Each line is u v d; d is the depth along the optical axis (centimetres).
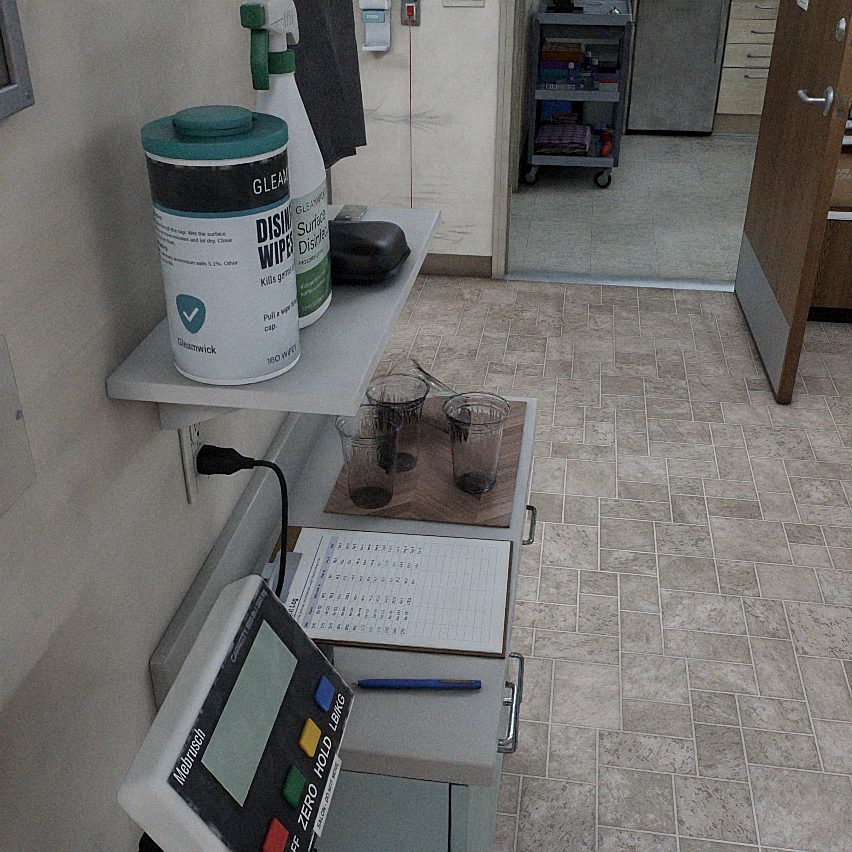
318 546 134.1
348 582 127.5
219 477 120.2
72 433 83.3
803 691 230.6
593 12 552.6
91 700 90.6
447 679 113.2
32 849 82.0
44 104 75.4
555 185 577.7
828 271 397.3
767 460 317.5
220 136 79.7
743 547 278.0
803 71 338.8
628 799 204.4
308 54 126.5
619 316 415.6
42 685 81.5
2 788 76.7
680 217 527.1
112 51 85.5
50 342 78.7
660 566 270.6
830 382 363.9
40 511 79.1
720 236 501.1
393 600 124.4
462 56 409.7
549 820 200.0
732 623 250.7
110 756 95.5
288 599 124.6
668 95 661.5
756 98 658.2
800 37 345.7
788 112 356.5
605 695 229.4
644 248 486.3
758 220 395.3
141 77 91.3
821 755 214.3
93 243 84.6
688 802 203.8
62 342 80.6
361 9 406.9
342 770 106.2
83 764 90.0
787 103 358.8
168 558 106.2
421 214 128.5
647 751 215.2
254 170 79.6
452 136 425.7
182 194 79.5
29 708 79.8
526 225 516.4
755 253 397.2
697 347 389.6
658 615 253.4
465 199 437.8
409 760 103.9
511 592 126.5
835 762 212.7
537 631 248.2
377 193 442.4
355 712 108.9
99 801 93.9
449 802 107.0
